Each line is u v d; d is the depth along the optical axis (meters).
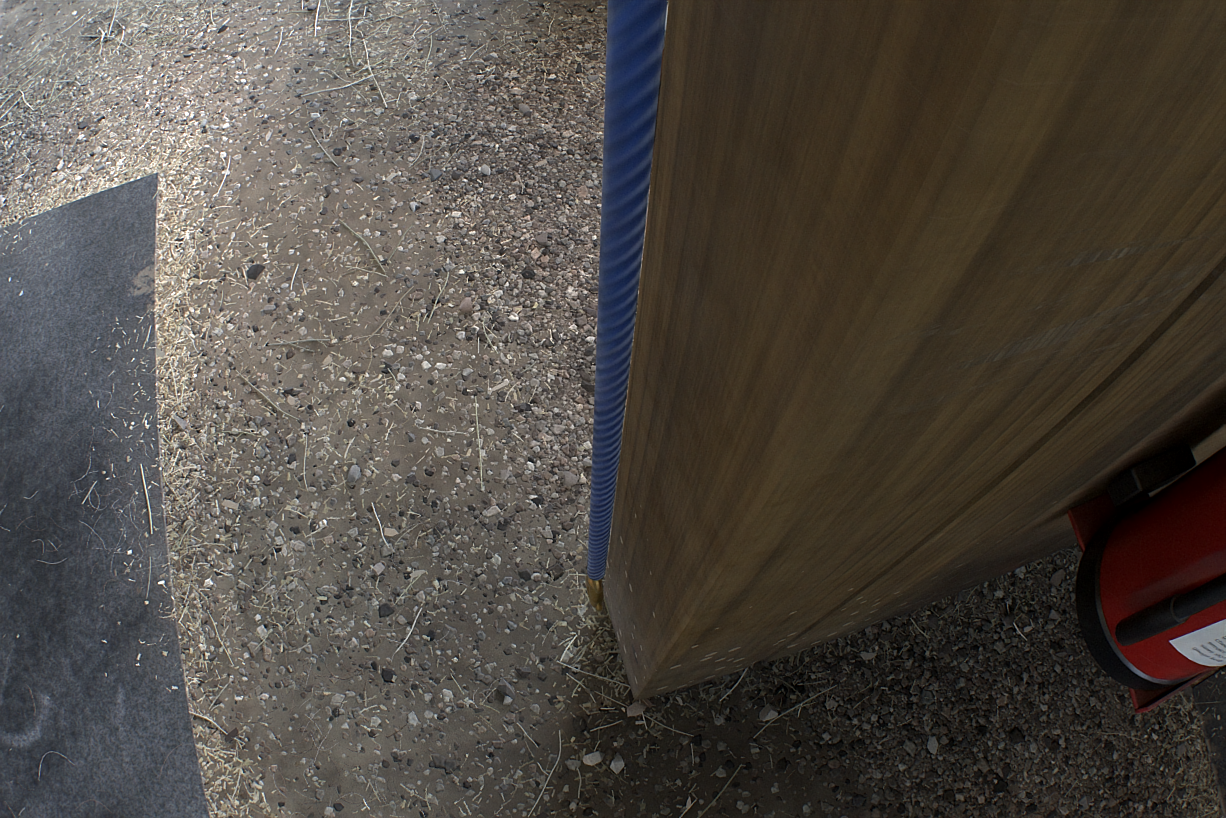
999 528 0.560
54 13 1.537
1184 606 0.416
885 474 0.307
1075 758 0.898
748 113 0.220
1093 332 0.234
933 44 0.128
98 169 1.311
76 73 1.436
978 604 0.992
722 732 0.936
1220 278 0.230
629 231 0.242
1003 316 0.200
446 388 1.128
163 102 1.379
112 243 1.240
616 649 0.979
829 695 0.952
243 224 1.249
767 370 0.259
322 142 1.318
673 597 0.525
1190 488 0.456
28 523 1.036
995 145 0.130
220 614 0.994
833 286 0.197
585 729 0.940
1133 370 0.292
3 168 1.334
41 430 1.098
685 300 0.335
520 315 1.175
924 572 0.642
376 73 1.386
